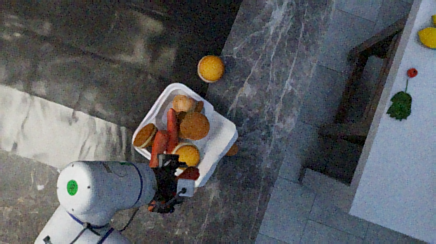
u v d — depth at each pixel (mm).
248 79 1434
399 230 1407
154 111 1382
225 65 1435
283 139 1429
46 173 1425
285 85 1434
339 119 2126
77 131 1428
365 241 2320
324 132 2198
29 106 1429
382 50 2070
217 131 1374
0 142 1424
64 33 1432
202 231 1421
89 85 1432
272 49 1437
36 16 1434
